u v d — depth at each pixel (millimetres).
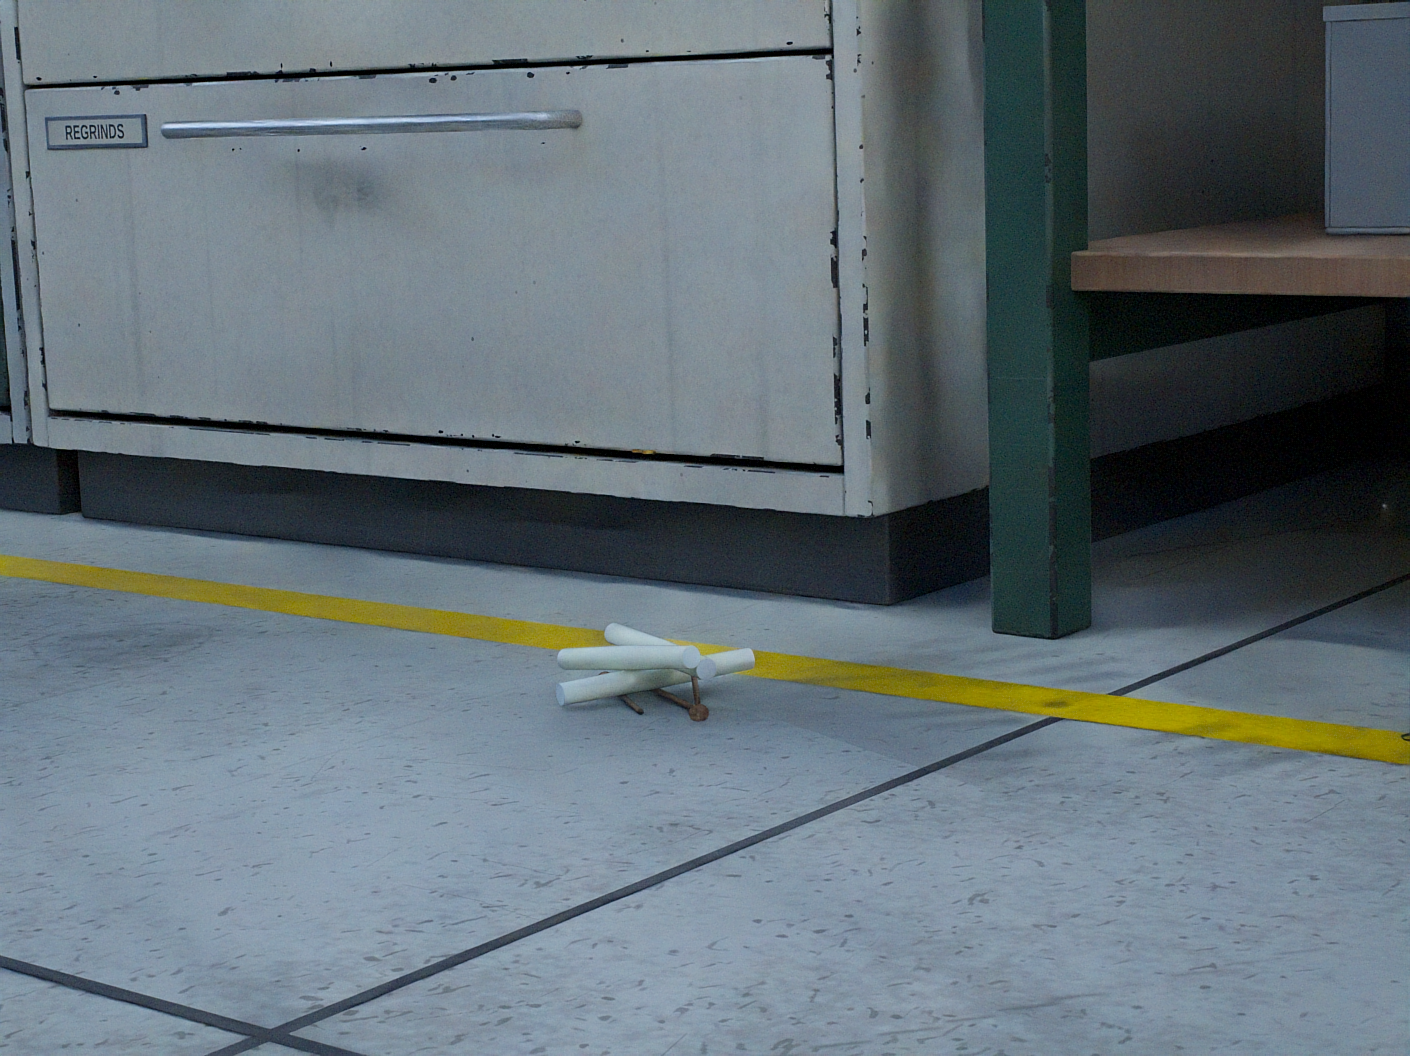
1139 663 1307
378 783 1127
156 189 1749
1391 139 1383
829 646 1372
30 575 1665
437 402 1621
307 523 1753
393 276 1627
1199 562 1573
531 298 1560
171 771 1160
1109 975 854
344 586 1592
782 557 1512
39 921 951
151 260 1763
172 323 1760
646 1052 800
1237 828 1016
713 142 1459
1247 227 1505
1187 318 1463
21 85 1820
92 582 1632
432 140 1589
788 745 1168
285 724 1241
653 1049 802
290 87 1657
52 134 1803
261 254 1697
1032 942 889
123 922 947
